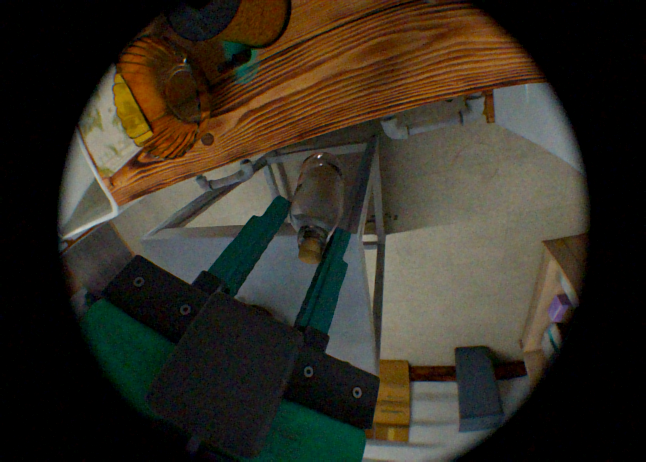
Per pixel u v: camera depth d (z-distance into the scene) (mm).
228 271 108
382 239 1245
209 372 54
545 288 1174
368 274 1588
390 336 1898
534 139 476
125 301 73
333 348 618
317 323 108
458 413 1613
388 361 2086
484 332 1630
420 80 229
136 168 389
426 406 1751
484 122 955
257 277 531
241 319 66
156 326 73
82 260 2790
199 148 337
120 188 429
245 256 117
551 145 409
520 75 199
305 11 217
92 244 2421
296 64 249
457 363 1679
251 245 121
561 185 985
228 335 62
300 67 250
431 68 221
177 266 593
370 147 931
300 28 228
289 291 530
